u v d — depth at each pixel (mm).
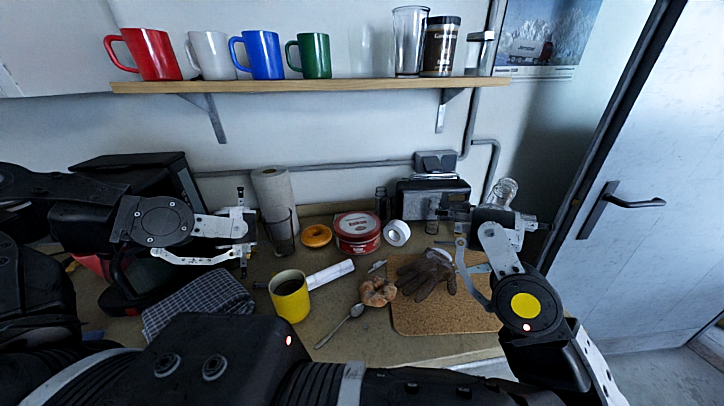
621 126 621
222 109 709
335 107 756
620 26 776
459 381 157
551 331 236
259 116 734
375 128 810
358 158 853
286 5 617
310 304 558
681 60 551
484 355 482
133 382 135
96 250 283
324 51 571
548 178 1039
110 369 164
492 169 942
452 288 593
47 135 674
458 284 613
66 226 247
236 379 136
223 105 705
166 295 550
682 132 647
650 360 1285
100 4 547
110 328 523
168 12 589
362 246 706
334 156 835
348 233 702
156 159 554
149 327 460
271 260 705
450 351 471
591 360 236
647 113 608
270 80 536
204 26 612
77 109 655
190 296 513
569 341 236
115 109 668
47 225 262
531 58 774
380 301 543
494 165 932
